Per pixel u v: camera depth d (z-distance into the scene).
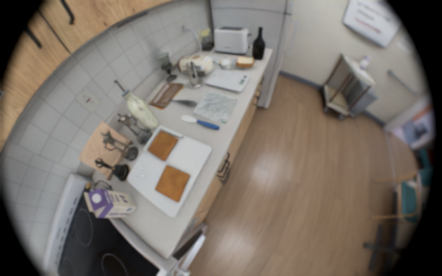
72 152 0.372
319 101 1.590
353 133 1.252
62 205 0.287
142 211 0.398
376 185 0.831
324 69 1.375
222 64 0.684
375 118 1.226
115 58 0.425
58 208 0.277
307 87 1.756
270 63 1.015
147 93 0.699
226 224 1.042
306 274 0.632
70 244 0.255
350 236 0.684
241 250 0.900
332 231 0.789
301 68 1.617
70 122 0.336
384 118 1.069
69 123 0.332
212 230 1.027
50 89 0.210
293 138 1.366
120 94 0.544
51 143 0.264
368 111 1.272
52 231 0.215
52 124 0.256
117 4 0.147
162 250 0.324
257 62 0.755
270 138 1.405
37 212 0.179
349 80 1.203
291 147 1.318
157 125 0.579
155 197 0.401
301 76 1.736
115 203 0.309
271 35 0.775
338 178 1.041
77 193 0.369
